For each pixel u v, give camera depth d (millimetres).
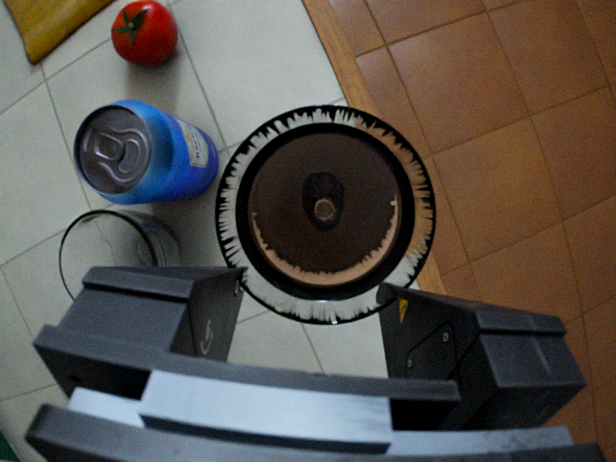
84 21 294
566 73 1072
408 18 1085
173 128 210
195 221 317
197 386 54
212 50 295
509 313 78
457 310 86
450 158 1141
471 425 73
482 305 94
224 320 119
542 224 1151
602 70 1058
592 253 1153
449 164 1144
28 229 328
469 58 1091
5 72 307
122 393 62
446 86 1110
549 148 1114
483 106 1111
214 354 107
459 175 1147
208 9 290
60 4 292
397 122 1135
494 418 71
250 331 328
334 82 294
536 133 1113
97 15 295
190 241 319
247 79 297
